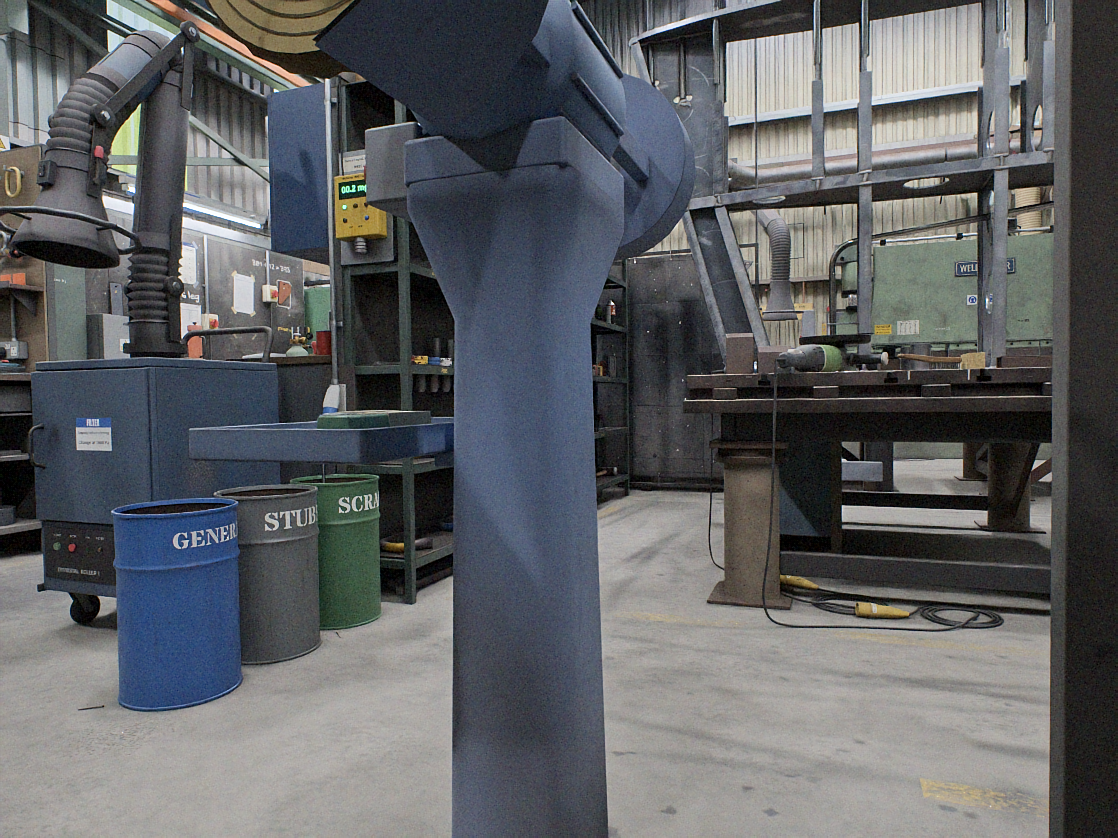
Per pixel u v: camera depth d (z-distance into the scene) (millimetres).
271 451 648
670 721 1660
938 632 2244
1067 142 510
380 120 2912
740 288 3494
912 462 7592
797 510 3292
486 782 696
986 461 5986
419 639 2249
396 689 1865
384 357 2935
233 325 5814
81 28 7894
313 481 2569
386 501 2945
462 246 668
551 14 611
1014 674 1904
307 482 2550
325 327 6591
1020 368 2176
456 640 712
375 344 2877
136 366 2214
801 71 10451
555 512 676
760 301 10787
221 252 5702
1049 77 2924
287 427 805
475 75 456
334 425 697
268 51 456
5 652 2186
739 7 3381
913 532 3835
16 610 2629
